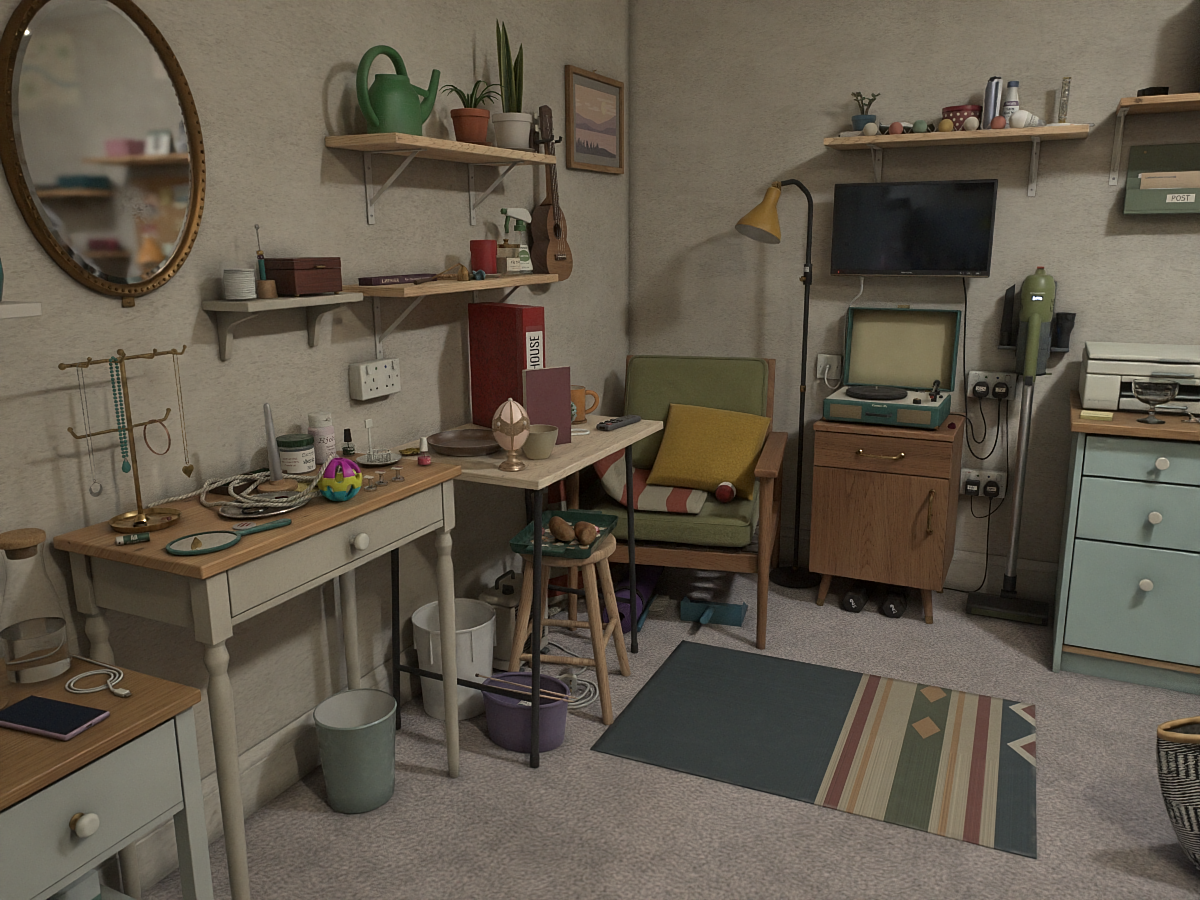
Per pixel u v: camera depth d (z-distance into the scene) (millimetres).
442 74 2445
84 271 1573
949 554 3094
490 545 2876
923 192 3002
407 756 2264
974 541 3255
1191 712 2456
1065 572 2609
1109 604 2576
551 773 2189
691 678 2641
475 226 2645
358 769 2009
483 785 2143
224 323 1849
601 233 3372
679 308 3555
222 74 1819
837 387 3302
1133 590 2543
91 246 1596
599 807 2059
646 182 3511
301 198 2034
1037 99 2901
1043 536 3153
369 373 2222
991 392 3096
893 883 1817
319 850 1923
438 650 2372
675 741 2316
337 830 1987
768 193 3001
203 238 1813
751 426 3125
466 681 2269
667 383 3309
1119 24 2772
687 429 3130
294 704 2159
